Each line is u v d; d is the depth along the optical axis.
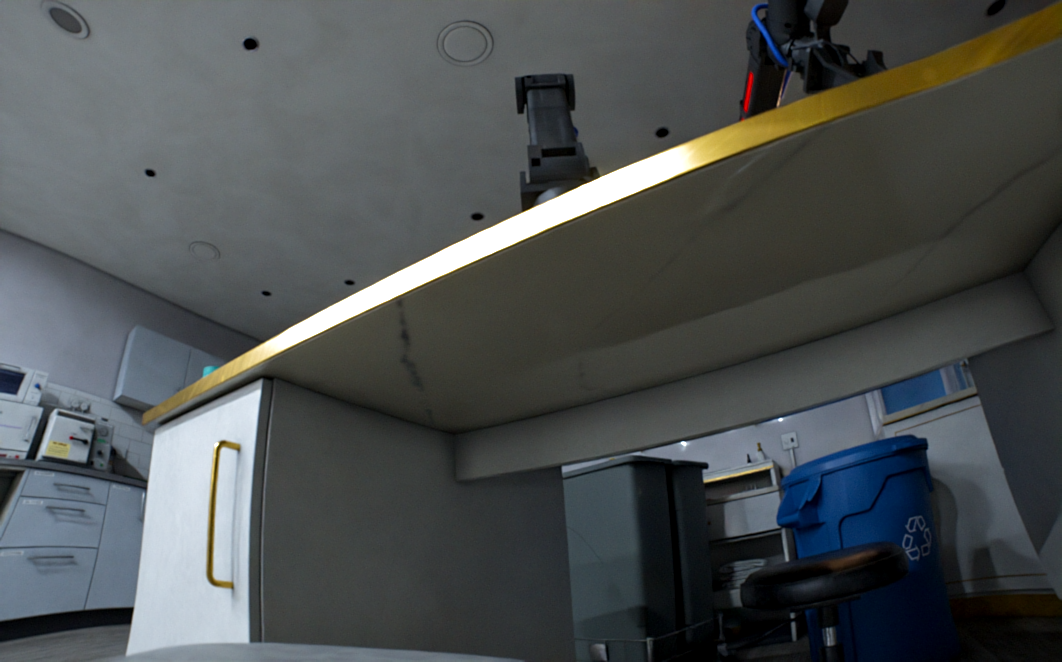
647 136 2.540
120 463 2.867
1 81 1.682
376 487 0.704
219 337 3.993
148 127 2.056
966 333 0.493
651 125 2.470
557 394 0.723
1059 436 0.475
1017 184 0.327
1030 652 1.066
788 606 0.719
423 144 2.502
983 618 1.379
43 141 1.981
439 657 0.303
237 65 1.876
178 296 3.562
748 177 0.335
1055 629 1.197
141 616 0.640
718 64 2.111
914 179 0.329
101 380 2.913
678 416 0.685
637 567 1.628
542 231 0.385
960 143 0.288
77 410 2.691
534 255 0.411
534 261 0.419
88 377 2.826
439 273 0.433
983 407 0.709
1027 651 1.074
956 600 1.464
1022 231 0.392
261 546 0.517
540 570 0.977
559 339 0.557
